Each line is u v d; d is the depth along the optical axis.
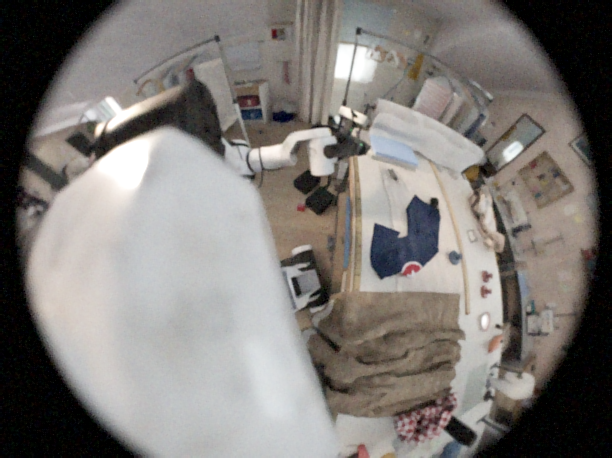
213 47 1.110
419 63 1.027
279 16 0.815
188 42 0.805
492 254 0.435
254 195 0.075
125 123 0.056
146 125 0.068
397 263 0.408
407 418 0.140
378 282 0.402
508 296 0.632
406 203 0.542
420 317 0.322
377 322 0.321
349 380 0.239
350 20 0.797
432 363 0.252
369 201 0.536
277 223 1.448
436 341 0.288
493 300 0.321
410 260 0.415
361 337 0.289
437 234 0.466
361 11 0.648
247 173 0.371
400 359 0.254
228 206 0.057
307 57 1.273
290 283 0.439
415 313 0.334
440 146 0.574
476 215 0.549
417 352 0.284
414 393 0.205
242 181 0.072
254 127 2.289
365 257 0.438
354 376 0.240
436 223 0.491
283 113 2.257
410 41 0.824
